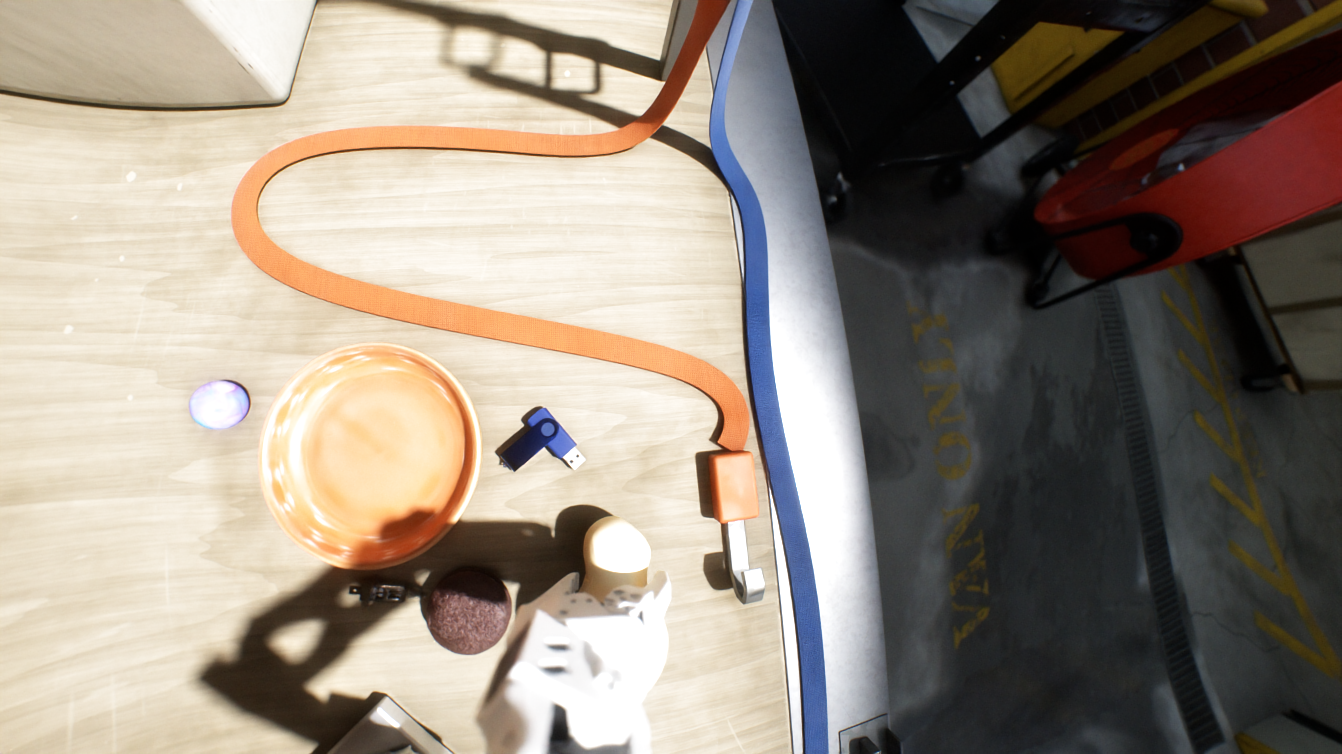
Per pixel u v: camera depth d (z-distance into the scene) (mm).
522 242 316
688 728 270
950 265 1184
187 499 225
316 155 292
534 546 275
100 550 207
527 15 362
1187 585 1197
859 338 1051
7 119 243
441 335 289
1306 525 1438
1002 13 515
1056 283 1302
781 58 419
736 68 401
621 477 298
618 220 338
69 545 204
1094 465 1182
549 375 301
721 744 272
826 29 1006
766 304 348
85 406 220
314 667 224
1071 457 1160
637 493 298
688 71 286
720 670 284
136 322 237
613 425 304
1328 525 1472
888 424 1020
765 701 285
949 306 1149
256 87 265
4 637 193
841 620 310
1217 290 1651
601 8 383
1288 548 1378
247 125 282
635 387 313
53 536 204
